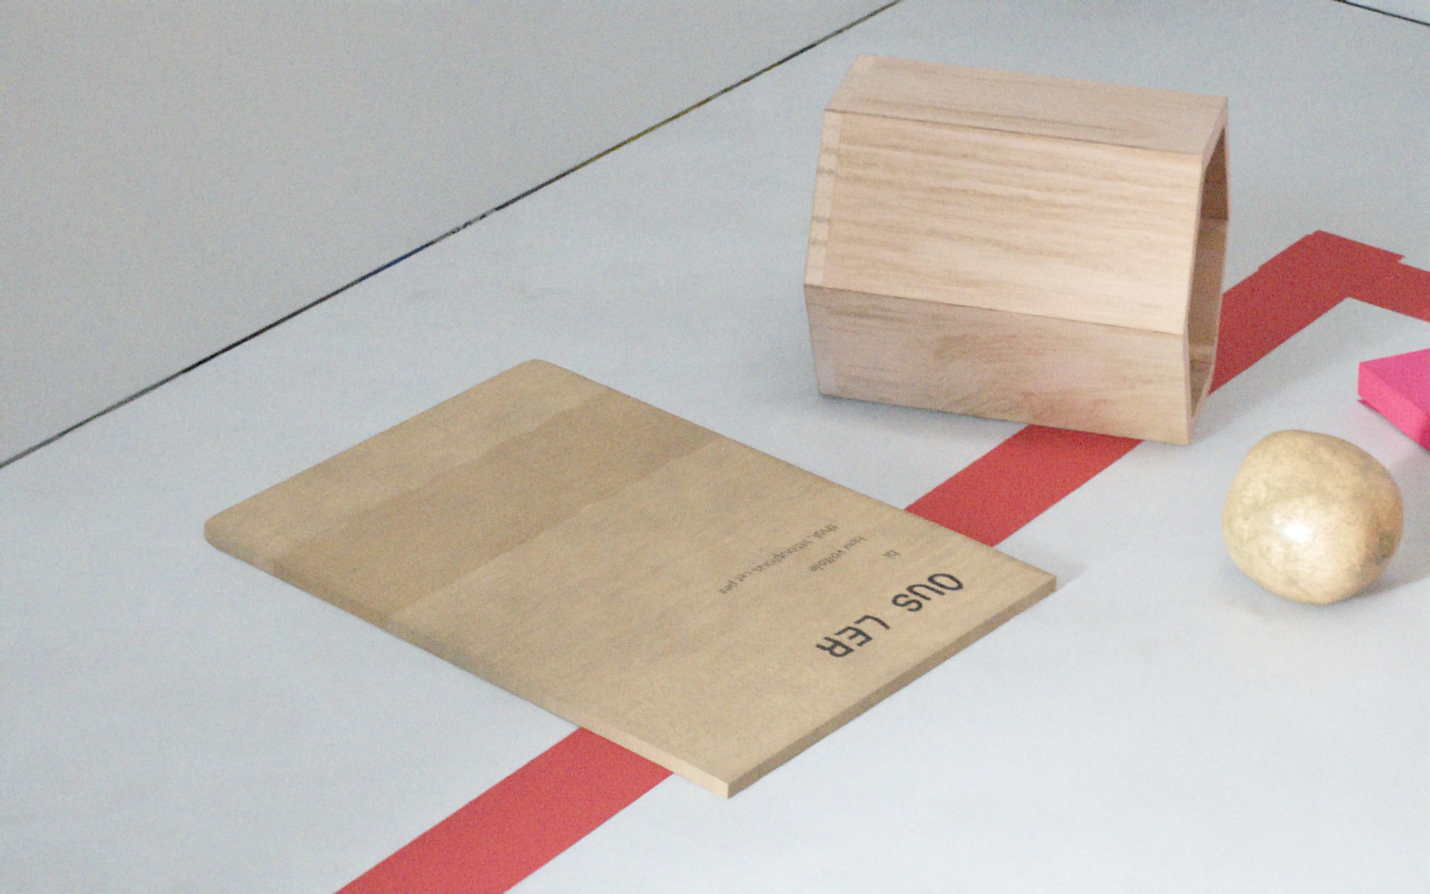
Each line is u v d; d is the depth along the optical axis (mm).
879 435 1291
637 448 1271
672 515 1233
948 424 1298
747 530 1225
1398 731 1135
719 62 1533
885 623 1176
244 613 1188
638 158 1483
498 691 1150
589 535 1221
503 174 1441
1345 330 1361
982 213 1266
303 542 1216
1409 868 1074
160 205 1301
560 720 1137
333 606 1192
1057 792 1106
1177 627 1185
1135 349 1258
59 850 1077
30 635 1176
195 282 1322
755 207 1445
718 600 1187
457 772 1112
